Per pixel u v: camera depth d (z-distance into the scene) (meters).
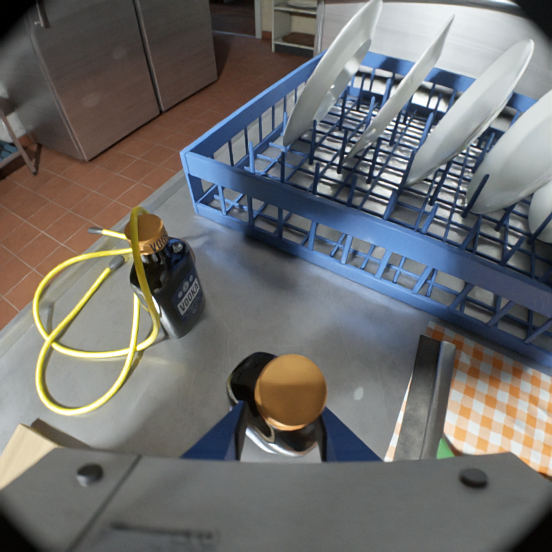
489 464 0.070
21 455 0.248
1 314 1.372
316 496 0.063
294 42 3.249
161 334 0.342
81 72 1.722
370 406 0.296
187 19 2.211
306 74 0.567
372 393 0.304
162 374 0.315
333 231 0.435
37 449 0.252
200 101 2.627
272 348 0.332
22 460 0.245
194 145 0.386
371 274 0.366
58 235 1.679
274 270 0.395
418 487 0.064
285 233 0.433
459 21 0.585
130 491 0.063
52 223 1.738
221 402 0.299
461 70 0.655
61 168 2.071
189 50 2.376
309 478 0.069
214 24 4.230
